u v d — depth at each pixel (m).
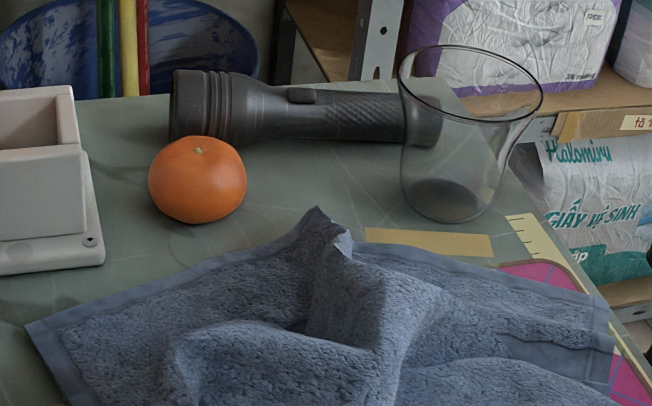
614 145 1.466
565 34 1.225
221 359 0.359
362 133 0.575
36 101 0.482
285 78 1.532
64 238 0.471
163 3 1.351
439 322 0.409
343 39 1.336
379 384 0.356
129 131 0.572
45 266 0.463
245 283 0.463
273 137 0.585
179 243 0.497
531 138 1.267
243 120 0.546
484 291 0.481
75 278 0.467
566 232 1.485
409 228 0.530
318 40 1.325
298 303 0.459
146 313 0.443
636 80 1.336
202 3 1.332
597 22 1.228
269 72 1.512
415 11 1.212
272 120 0.557
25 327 0.427
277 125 0.559
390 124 0.574
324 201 0.540
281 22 1.422
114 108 0.590
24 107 0.482
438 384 0.391
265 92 0.556
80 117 0.578
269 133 0.564
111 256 0.483
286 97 0.560
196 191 0.488
